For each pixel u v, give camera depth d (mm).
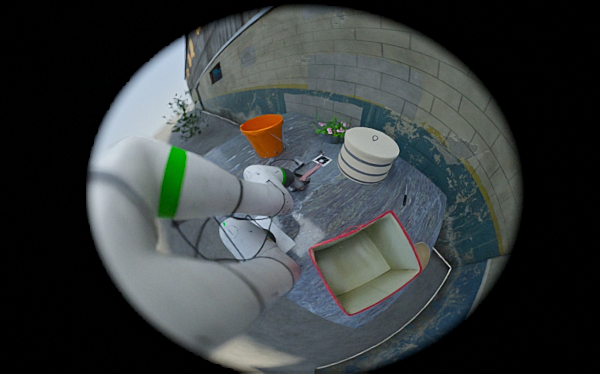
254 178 423
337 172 776
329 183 734
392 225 350
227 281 70
